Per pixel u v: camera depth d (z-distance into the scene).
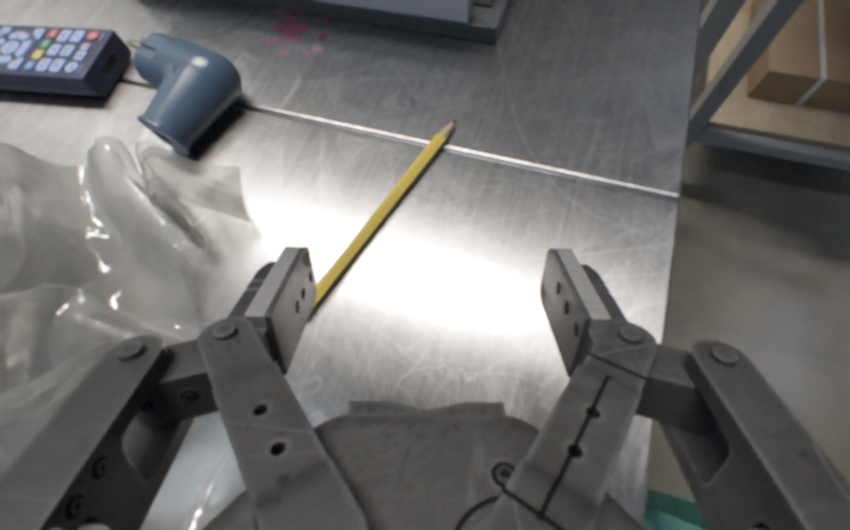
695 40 0.263
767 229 1.100
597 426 0.068
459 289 0.209
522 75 0.263
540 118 0.248
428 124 0.254
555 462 0.063
